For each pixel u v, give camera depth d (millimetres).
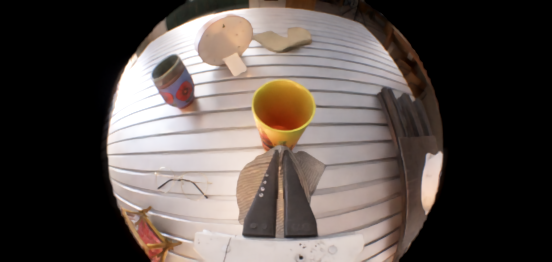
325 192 295
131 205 239
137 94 356
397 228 257
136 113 331
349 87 374
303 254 78
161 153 306
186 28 498
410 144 275
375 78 400
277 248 84
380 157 311
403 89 404
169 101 274
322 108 345
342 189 297
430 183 202
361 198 279
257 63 387
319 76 381
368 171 299
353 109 350
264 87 209
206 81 364
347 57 423
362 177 294
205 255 76
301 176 219
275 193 128
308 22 499
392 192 282
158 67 234
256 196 125
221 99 344
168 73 216
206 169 289
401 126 297
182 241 234
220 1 892
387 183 290
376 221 271
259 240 90
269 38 428
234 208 267
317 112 341
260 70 378
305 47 429
